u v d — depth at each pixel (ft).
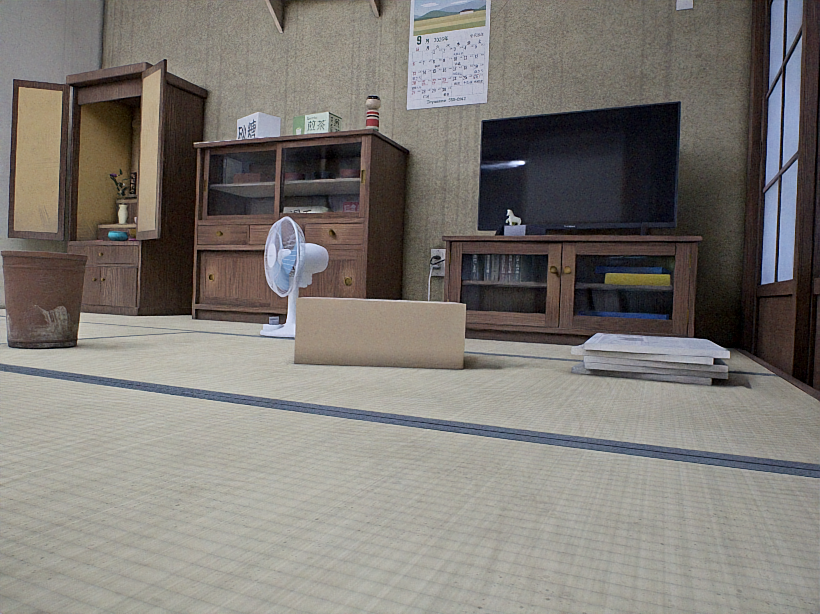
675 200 6.666
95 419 2.213
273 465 1.733
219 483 1.553
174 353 4.458
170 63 10.740
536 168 7.380
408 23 8.922
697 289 7.413
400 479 1.650
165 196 9.697
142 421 2.215
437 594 1.019
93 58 11.238
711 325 7.352
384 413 2.547
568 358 5.222
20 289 4.329
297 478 1.623
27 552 1.105
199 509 1.365
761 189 6.687
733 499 1.570
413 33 8.882
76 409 2.371
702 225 7.389
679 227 7.491
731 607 1.002
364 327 4.130
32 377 3.098
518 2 8.275
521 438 2.185
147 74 8.989
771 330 5.904
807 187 4.689
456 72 8.622
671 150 6.682
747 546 1.263
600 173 7.033
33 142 9.678
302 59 9.646
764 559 1.199
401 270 8.920
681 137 7.477
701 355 3.784
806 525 1.393
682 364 3.851
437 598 1.006
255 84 10.007
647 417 2.666
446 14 8.679
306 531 1.267
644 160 6.812
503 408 2.763
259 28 9.976
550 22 8.105
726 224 7.284
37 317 4.367
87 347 4.622
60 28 10.580
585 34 7.927
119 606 0.935
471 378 3.730
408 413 2.567
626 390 3.459
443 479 1.664
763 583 1.093
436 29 8.740
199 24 10.479
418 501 1.479
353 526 1.305
